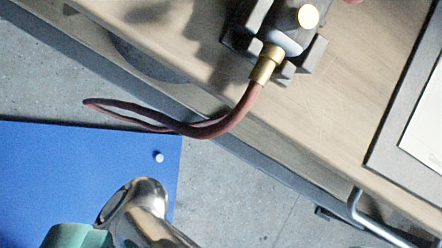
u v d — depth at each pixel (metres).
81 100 1.177
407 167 0.525
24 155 1.129
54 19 0.948
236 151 1.128
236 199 1.344
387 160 0.515
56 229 0.101
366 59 0.499
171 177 1.258
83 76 1.174
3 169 1.116
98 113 1.194
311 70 0.444
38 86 1.140
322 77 0.483
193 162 1.291
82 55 0.990
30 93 1.136
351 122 0.500
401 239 0.666
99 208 1.200
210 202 1.318
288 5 0.423
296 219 1.417
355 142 0.504
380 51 0.505
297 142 0.481
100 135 1.186
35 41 1.130
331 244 1.467
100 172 1.193
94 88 1.185
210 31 0.438
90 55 0.996
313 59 0.443
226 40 0.440
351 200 0.633
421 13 0.519
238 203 1.347
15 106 1.127
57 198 1.163
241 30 0.429
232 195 1.339
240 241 1.360
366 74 0.501
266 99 0.464
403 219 1.555
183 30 0.430
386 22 0.504
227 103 0.469
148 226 0.102
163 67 0.951
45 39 0.963
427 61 0.522
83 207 1.186
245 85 0.455
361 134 0.505
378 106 0.510
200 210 1.310
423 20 0.520
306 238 1.434
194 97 1.061
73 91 1.169
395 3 0.506
